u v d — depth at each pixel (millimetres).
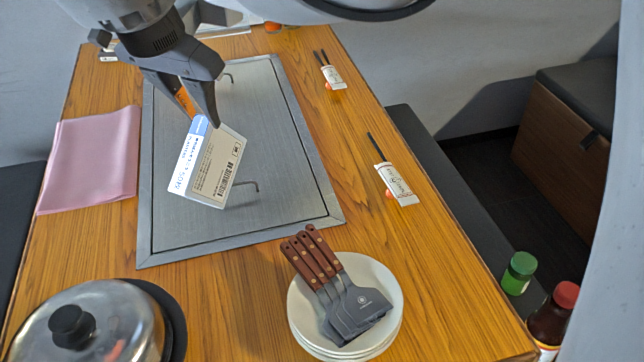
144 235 776
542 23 1704
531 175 1842
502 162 1946
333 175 877
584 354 107
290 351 621
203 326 652
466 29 1635
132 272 724
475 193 1816
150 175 887
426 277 702
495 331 634
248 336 639
